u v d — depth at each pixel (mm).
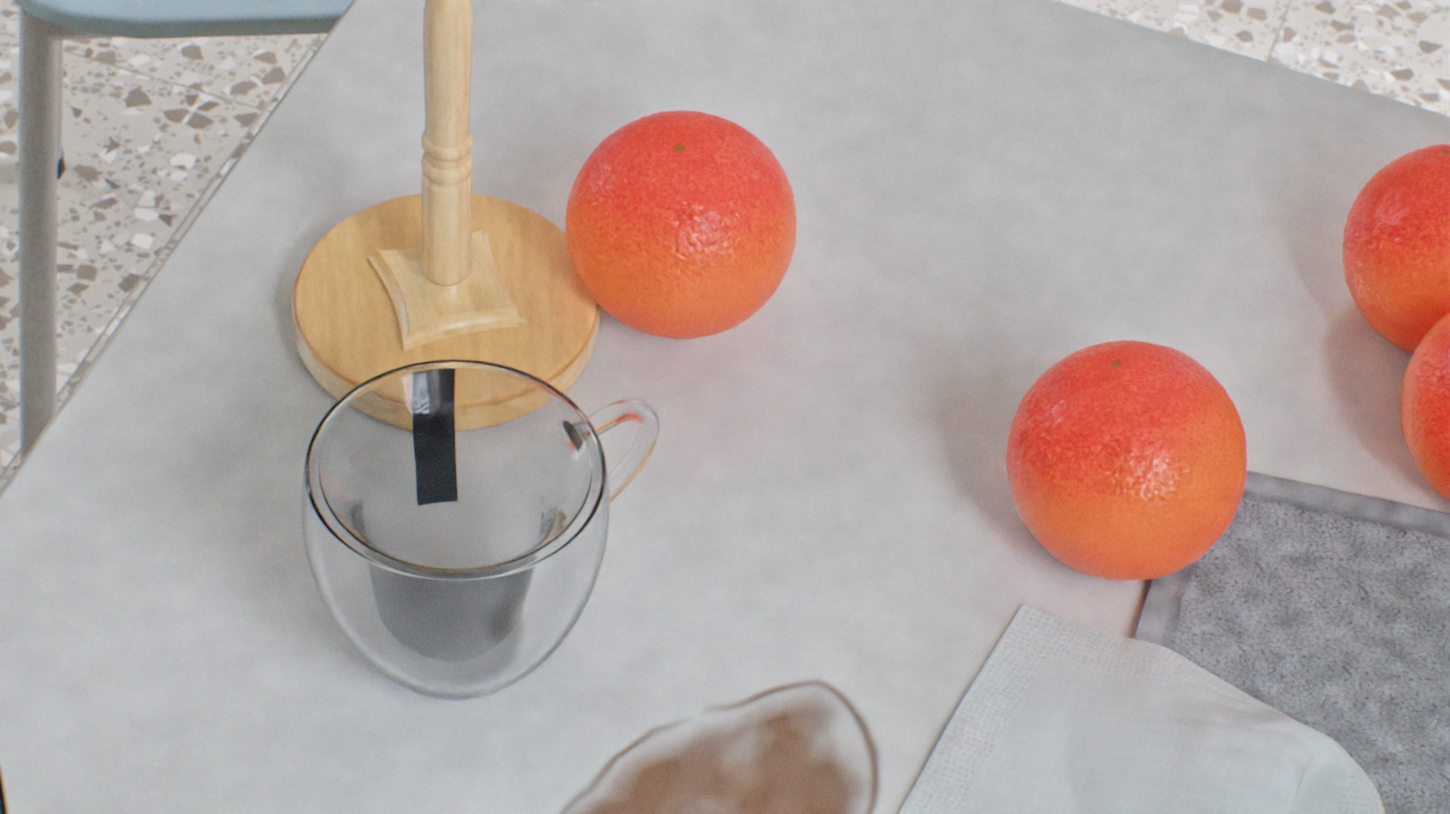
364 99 1245
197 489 1102
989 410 1152
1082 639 1079
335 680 1050
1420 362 1107
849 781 1034
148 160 2328
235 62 2407
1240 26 2512
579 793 1025
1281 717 1037
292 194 1206
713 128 1130
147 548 1083
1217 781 1015
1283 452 1147
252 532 1091
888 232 1212
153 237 2274
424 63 1073
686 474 1122
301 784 1020
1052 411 1062
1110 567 1067
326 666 1053
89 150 2332
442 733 1038
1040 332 1180
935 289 1192
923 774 1037
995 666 1070
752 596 1086
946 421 1147
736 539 1103
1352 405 1165
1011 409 1153
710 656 1067
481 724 1041
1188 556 1068
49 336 1900
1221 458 1057
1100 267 1206
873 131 1250
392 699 1046
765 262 1126
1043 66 1284
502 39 1274
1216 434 1057
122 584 1071
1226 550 1108
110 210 2290
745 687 1059
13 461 2120
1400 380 1176
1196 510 1054
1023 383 1162
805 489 1120
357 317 1141
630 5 1293
